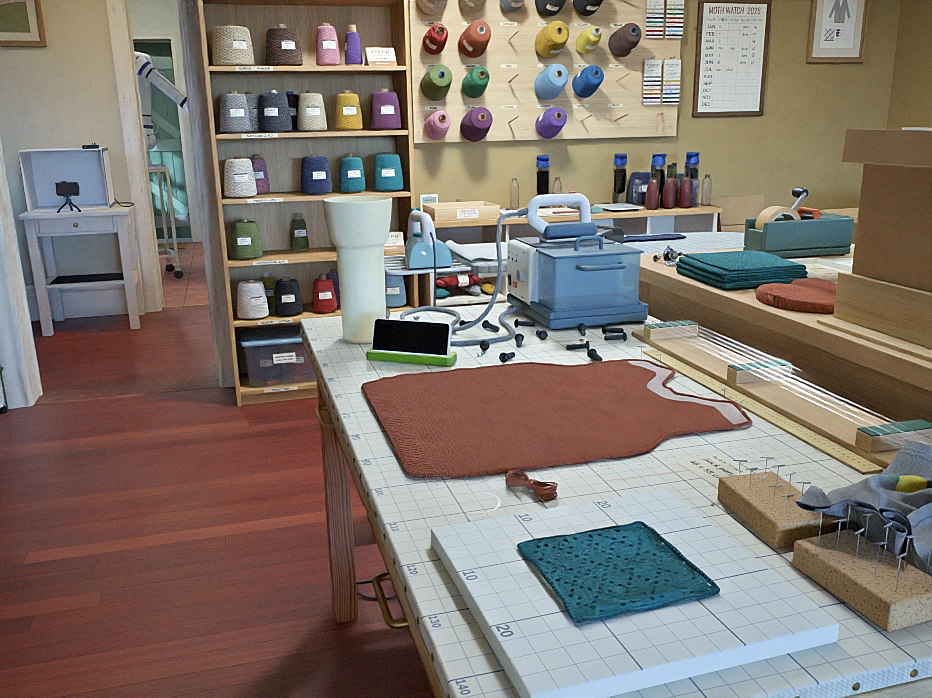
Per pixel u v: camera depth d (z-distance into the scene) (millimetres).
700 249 2411
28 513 2823
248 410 3777
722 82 4407
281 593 2322
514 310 1988
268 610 2243
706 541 903
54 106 5270
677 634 744
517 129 4151
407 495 1070
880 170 1371
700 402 1373
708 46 4333
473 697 698
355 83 3888
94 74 5285
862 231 1423
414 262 2211
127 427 3595
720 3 4289
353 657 2043
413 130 4019
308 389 3920
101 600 2304
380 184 3779
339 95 3664
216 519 2757
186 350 4772
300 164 3915
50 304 5551
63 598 2317
